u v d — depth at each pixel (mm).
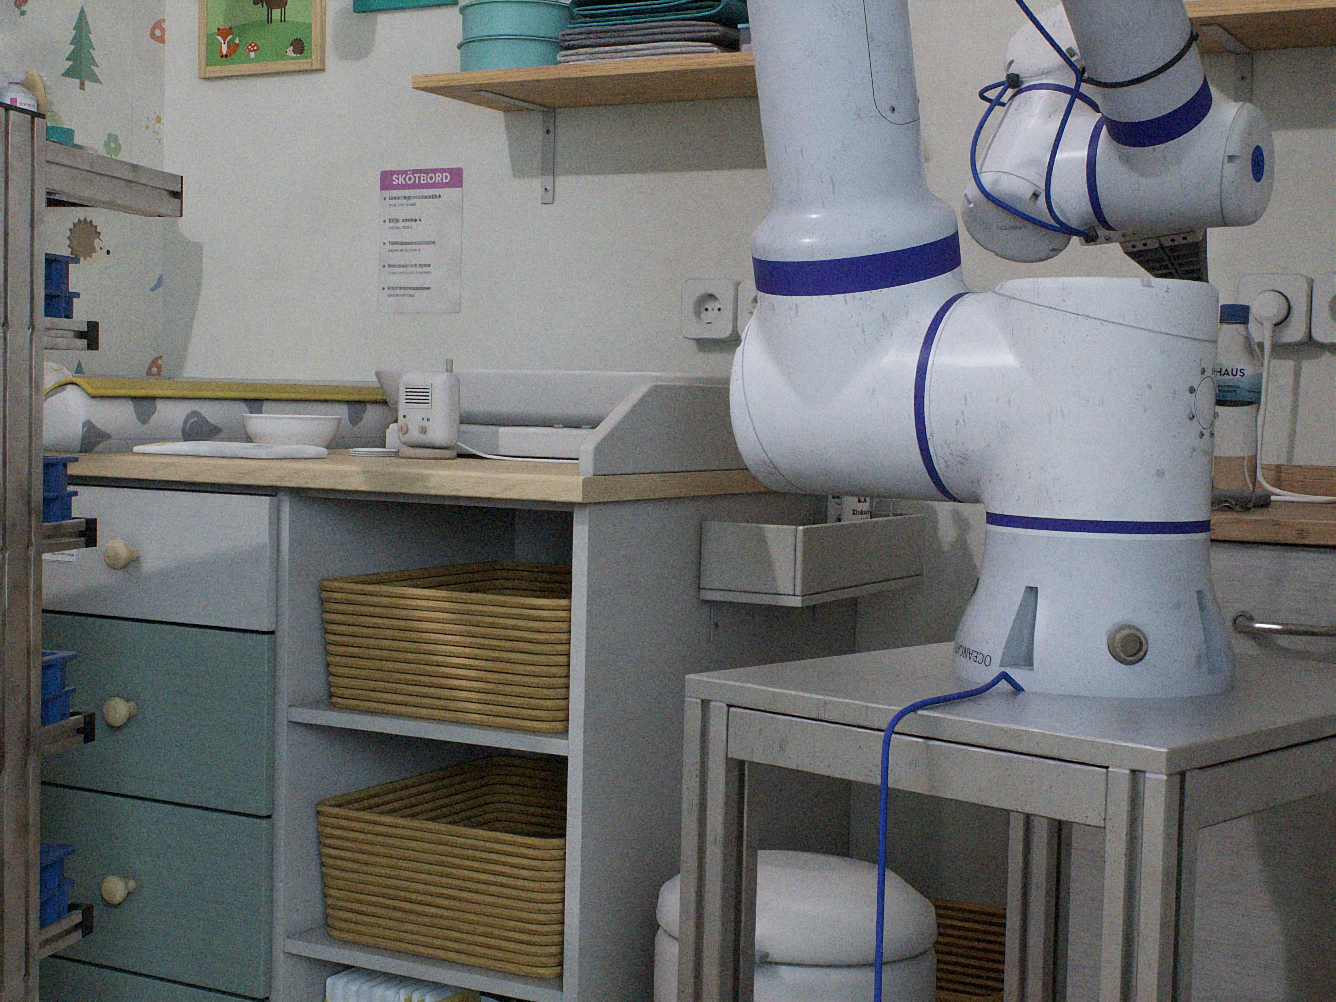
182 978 2211
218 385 2475
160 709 2213
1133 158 1590
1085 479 1340
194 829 2195
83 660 2267
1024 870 1692
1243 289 2280
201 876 2193
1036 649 1341
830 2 1389
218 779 2176
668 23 2445
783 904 1877
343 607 2127
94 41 2969
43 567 2293
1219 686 1355
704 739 1379
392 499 2090
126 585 2231
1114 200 1623
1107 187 1621
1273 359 2302
